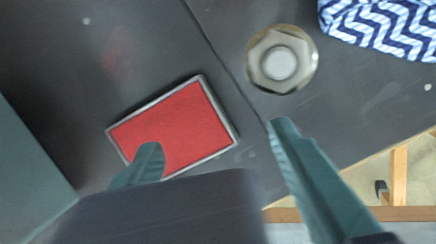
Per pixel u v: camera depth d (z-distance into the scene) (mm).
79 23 253
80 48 259
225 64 238
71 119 280
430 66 209
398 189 900
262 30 109
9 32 269
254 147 252
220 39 233
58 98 277
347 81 223
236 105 245
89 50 258
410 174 1084
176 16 235
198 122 242
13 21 265
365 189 1133
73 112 278
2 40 272
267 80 102
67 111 279
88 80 266
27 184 244
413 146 1056
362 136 231
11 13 263
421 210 334
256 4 221
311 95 231
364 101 224
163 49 244
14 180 237
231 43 232
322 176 98
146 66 251
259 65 101
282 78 98
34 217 235
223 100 246
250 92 240
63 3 251
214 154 245
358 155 236
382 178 1109
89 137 282
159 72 250
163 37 242
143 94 259
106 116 272
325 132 236
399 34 203
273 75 96
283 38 97
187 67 244
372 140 231
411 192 1100
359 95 224
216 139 243
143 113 250
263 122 245
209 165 265
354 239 69
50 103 280
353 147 235
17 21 264
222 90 244
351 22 207
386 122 225
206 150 248
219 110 235
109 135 261
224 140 242
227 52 235
